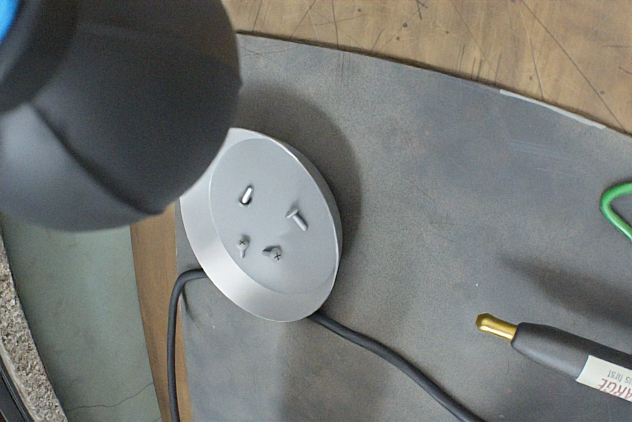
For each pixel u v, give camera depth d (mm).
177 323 372
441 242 202
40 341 309
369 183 212
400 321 231
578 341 151
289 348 290
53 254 301
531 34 150
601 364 142
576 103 150
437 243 203
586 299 170
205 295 323
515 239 181
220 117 64
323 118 213
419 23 174
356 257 232
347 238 231
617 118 141
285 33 211
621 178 145
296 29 207
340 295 248
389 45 185
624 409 171
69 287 324
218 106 61
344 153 214
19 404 322
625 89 135
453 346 218
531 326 161
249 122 240
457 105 175
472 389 220
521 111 161
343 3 189
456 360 220
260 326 299
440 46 173
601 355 144
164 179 59
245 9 219
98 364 378
